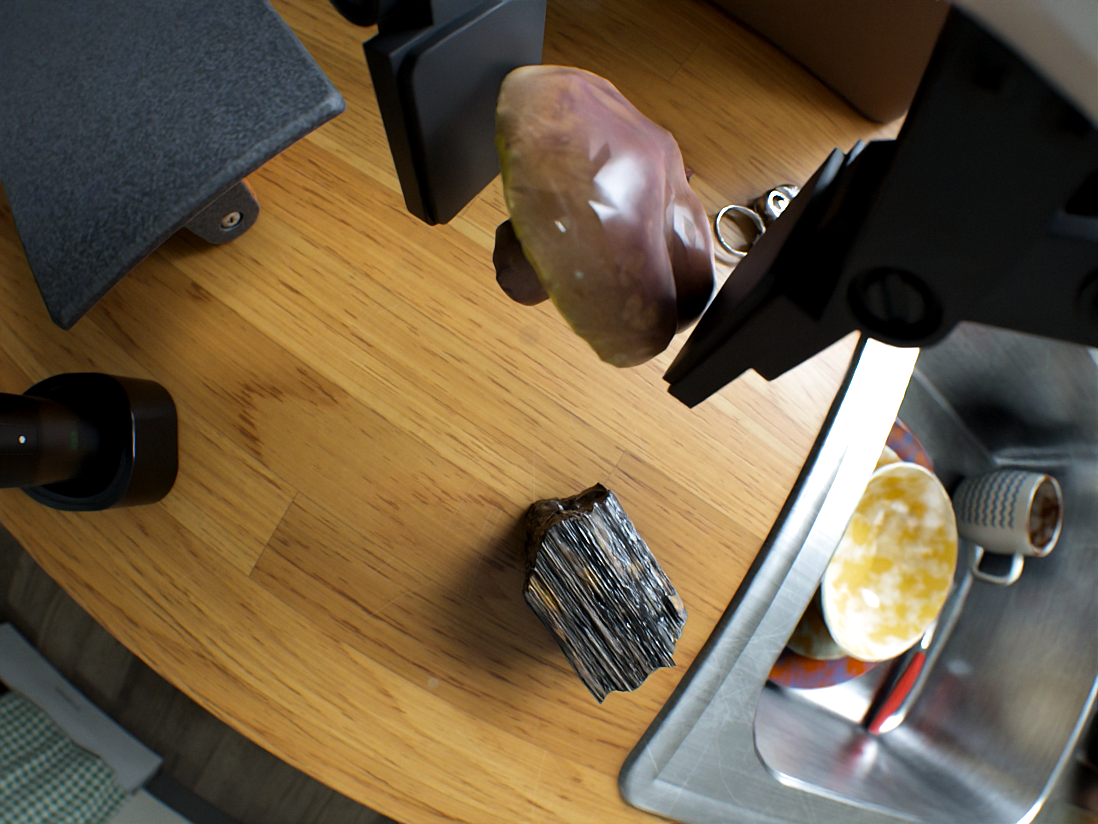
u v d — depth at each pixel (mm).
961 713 327
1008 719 283
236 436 159
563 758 167
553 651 171
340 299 169
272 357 164
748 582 182
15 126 91
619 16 199
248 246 165
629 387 183
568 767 167
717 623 181
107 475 130
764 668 180
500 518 172
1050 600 309
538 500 173
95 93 96
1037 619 312
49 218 92
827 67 201
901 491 340
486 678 166
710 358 63
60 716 704
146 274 157
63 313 92
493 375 176
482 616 168
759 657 180
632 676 131
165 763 870
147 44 100
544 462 176
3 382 142
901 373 203
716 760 174
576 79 62
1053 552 330
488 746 163
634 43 198
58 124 94
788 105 209
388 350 170
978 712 313
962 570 404
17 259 146
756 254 66
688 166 196
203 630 150
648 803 166
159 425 143
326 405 165
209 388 159
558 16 193
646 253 64
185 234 161
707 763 173
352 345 169
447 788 159
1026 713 271
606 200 59
